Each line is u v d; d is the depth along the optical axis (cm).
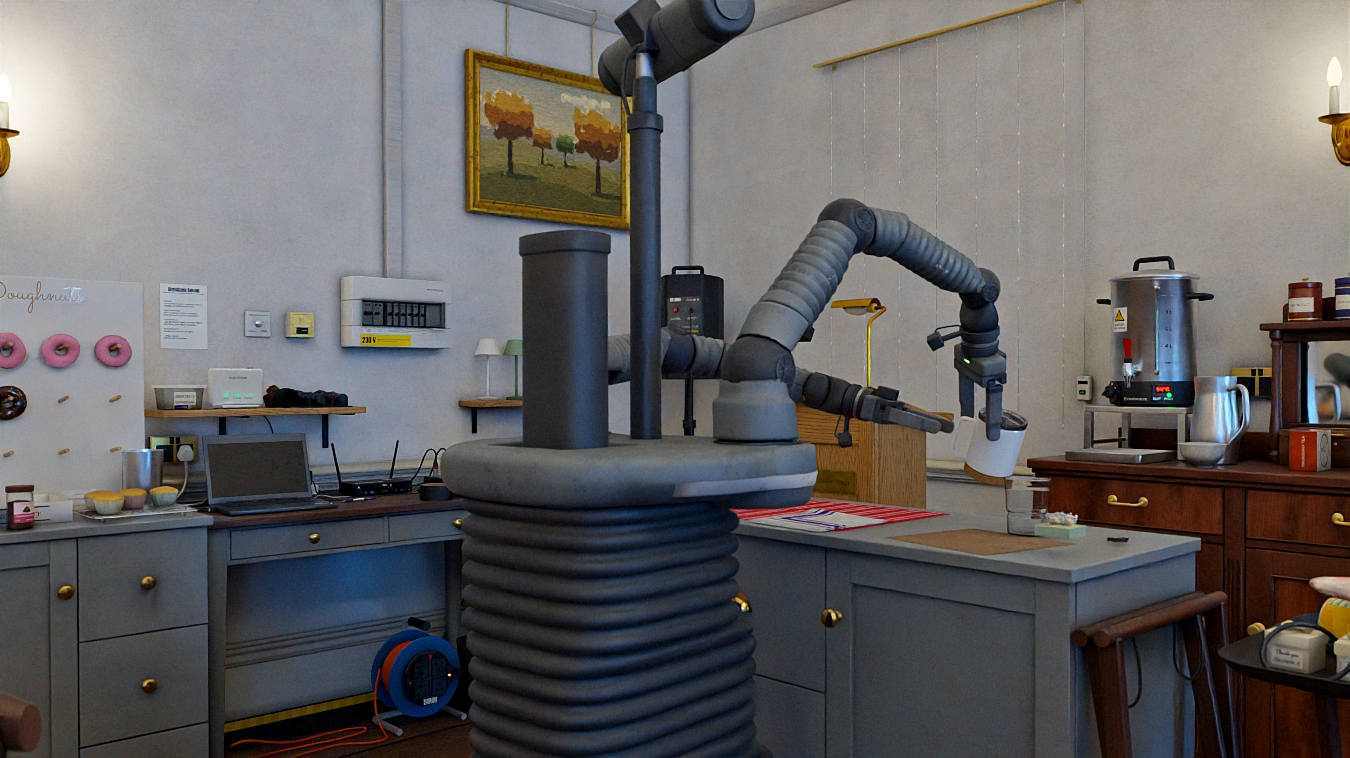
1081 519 305.5
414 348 409.3
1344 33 303.8
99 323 288.6
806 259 165.5
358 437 394.4
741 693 166.5
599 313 153.9
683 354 208.2
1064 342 366.6
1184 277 311.0
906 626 180.5
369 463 396.7
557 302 152.5
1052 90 369.1
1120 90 351.5
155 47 346.9
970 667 171.5
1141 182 346.7
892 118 418.2
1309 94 310.5
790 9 453.0
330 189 386.6
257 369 356.0
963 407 202.5
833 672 191.1
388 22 398.0
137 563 255.6
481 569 155.6
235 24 363.8
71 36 330.7
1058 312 368.2
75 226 331.8
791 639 198.4
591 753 144.8
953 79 397.9
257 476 340.0
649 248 168.5
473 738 156.6
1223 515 277.3
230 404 349.7
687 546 153.7
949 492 400.7
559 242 151.7
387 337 391.4
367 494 365.6
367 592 397.1
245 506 324.1
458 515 356.8
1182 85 336.9
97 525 249.6
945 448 401.8
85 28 333.3
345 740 346.4
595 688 144.9
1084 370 358.9
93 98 334.9
